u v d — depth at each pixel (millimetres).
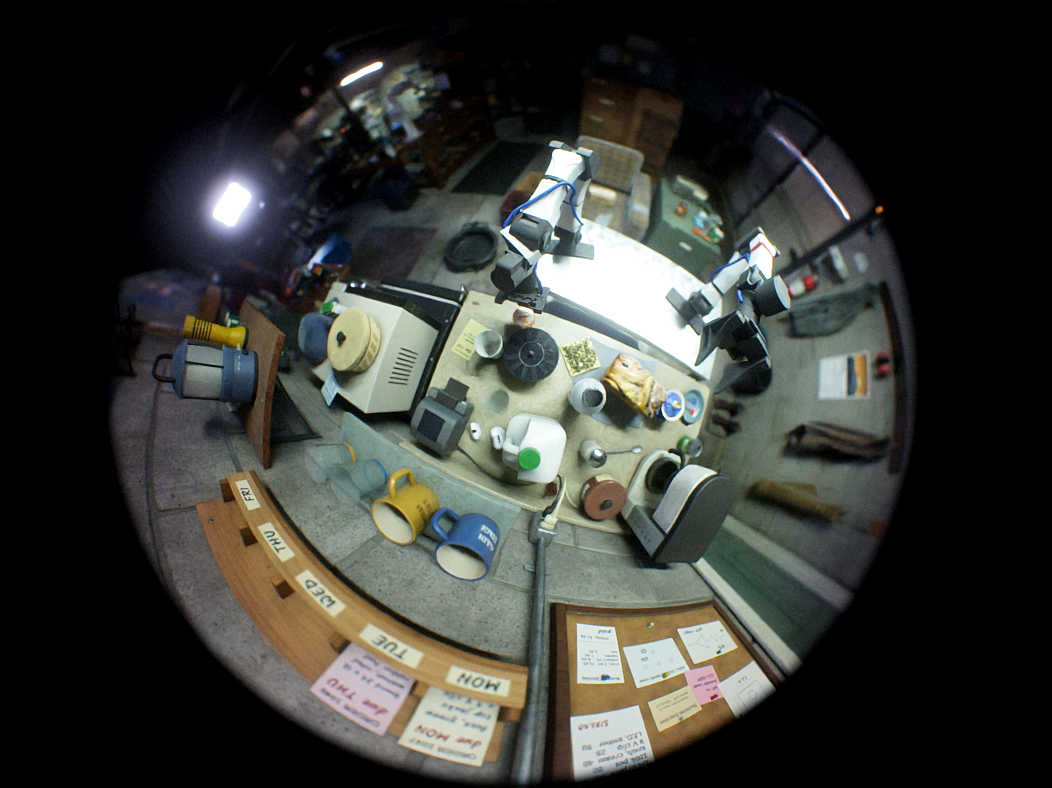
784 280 713
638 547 477
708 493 306
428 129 1050
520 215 350
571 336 707
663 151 1171
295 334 868
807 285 423
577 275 680
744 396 1239
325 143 1610
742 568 299
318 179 2268
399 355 634
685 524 307
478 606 206
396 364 634
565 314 1368
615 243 672
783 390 755
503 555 361
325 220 2319
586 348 686
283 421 380
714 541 582
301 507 210
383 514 273
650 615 180
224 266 575
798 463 447
